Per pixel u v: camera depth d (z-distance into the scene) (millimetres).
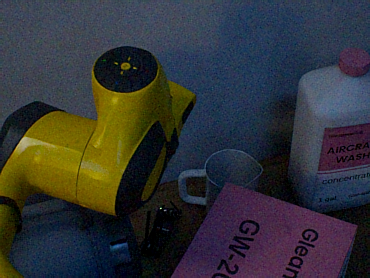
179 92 962
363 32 1249
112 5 1070
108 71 798
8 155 801
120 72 797
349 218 1247
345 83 1096
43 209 950
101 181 787
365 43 1269
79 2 1048
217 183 1259
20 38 1059
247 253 993
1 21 1029
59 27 1067
